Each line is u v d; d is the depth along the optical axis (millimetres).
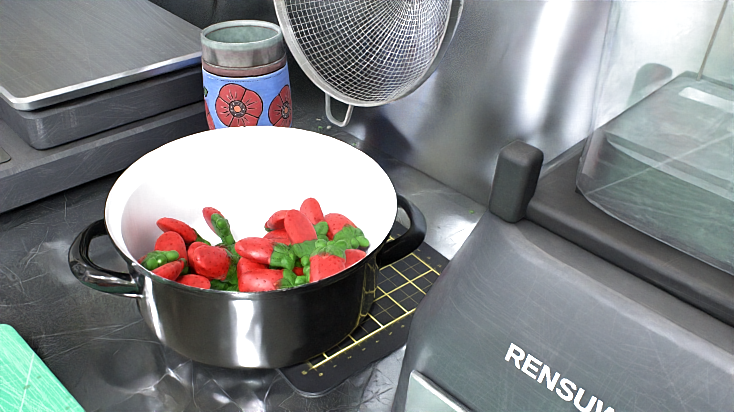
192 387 436
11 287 501
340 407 431
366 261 415
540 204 282
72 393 427
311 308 413
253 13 759
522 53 533
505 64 548
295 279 472
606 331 255
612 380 255
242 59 578
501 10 531
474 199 633
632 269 261
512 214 283
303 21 704
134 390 432
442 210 618
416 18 595
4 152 568
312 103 749
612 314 252
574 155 318
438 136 633
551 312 268
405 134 664
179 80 636
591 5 478
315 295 408
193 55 630
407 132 660
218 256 472
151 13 709
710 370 232
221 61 581
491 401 290
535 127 552
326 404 432
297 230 488
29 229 559
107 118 601
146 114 628
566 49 505
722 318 243
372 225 513
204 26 840
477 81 575
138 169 487
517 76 545
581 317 260
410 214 502
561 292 265
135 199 479
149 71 603
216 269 469
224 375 446
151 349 461
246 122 606
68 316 481
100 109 592
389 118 671
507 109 565
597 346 257
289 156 546
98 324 476
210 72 594
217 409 424
